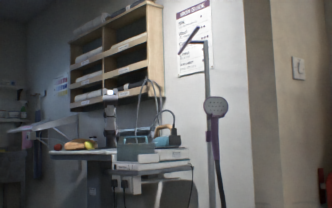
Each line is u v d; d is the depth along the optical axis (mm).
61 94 3614
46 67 3954
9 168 3589
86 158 2274
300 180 1317
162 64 2413
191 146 2198
